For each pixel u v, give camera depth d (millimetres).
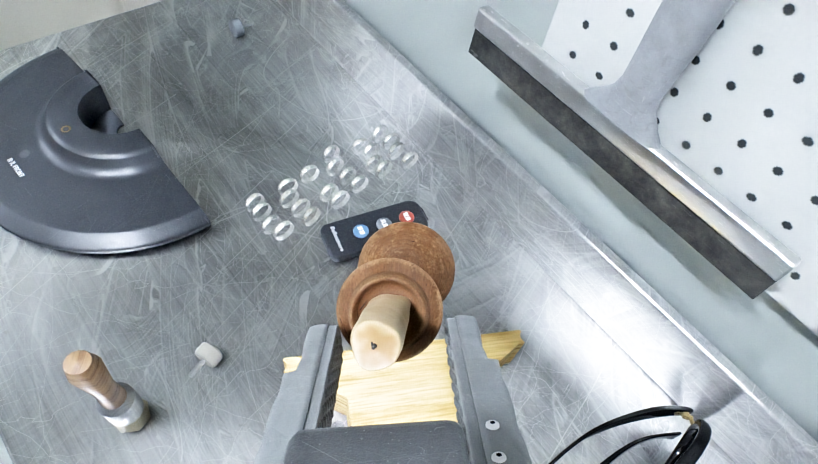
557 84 368
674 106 361
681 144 370
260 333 498
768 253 309
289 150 613
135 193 534
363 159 618
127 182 537
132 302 500
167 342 484
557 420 488
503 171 540
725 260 335
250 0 739
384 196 595
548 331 533
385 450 98
